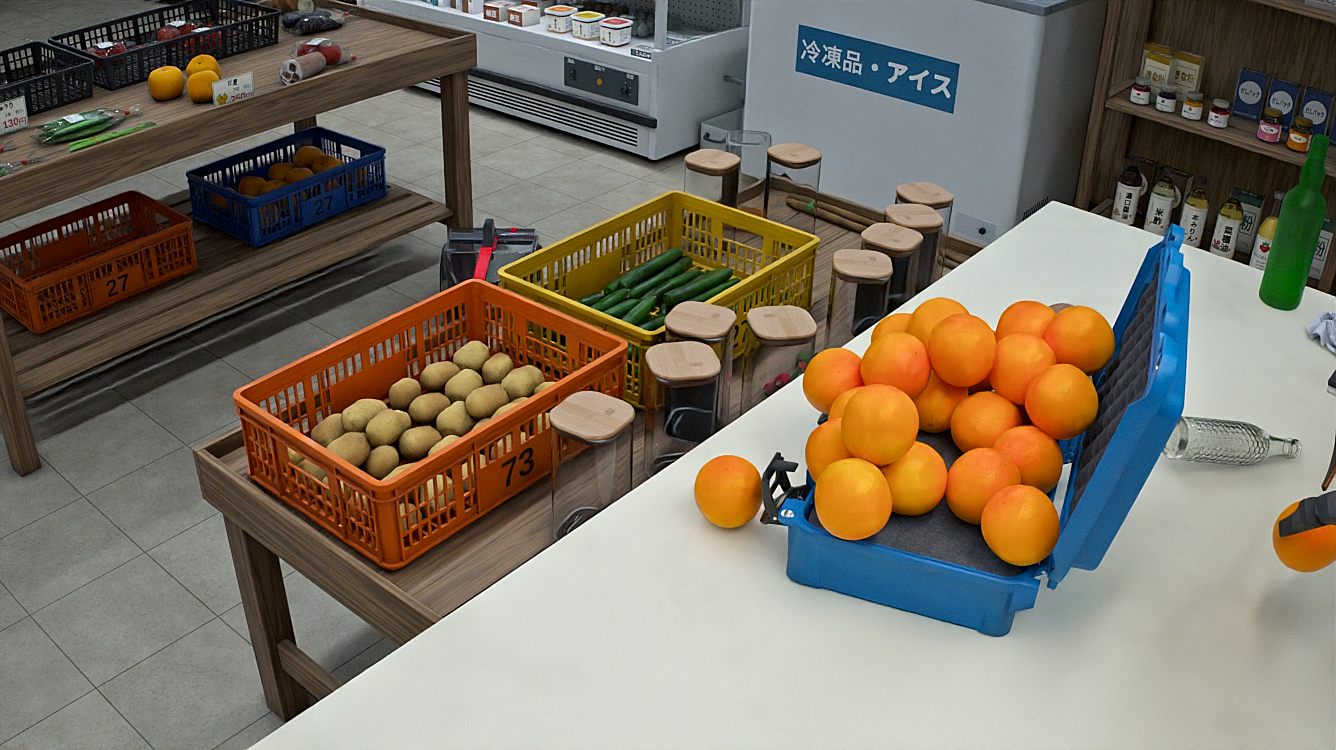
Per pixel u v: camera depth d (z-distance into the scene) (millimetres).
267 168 3723
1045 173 3946
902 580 1188
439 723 1059
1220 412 1563
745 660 1146
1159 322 1070
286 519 1717
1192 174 3903
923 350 1297
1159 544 1313
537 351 2154
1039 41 3539
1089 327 1267
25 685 2151
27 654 2224
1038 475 1215
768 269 2188
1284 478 1431
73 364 2796
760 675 1129
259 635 2035
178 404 3042
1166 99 3624
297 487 1828
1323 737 1052
